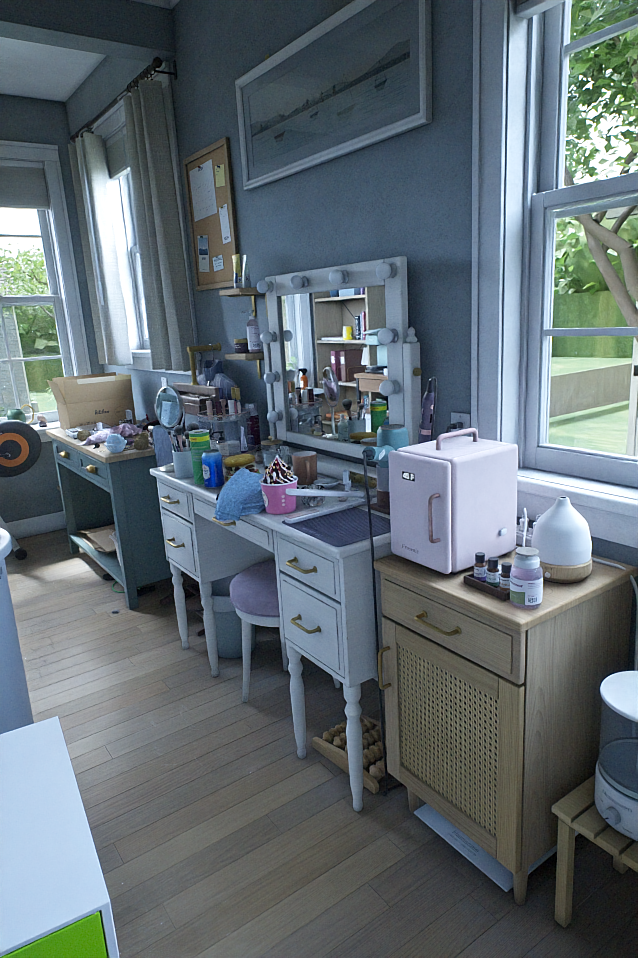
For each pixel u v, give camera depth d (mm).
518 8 1428
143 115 2755
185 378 3246
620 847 1211
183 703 2270
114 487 2889
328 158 1993
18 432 3797
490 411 1672
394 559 1533
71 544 3819
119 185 3625
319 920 1433
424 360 1850
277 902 1483
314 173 2095
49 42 2518
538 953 1334
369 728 2004
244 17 2244
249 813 1751
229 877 1556
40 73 3452
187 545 2332
